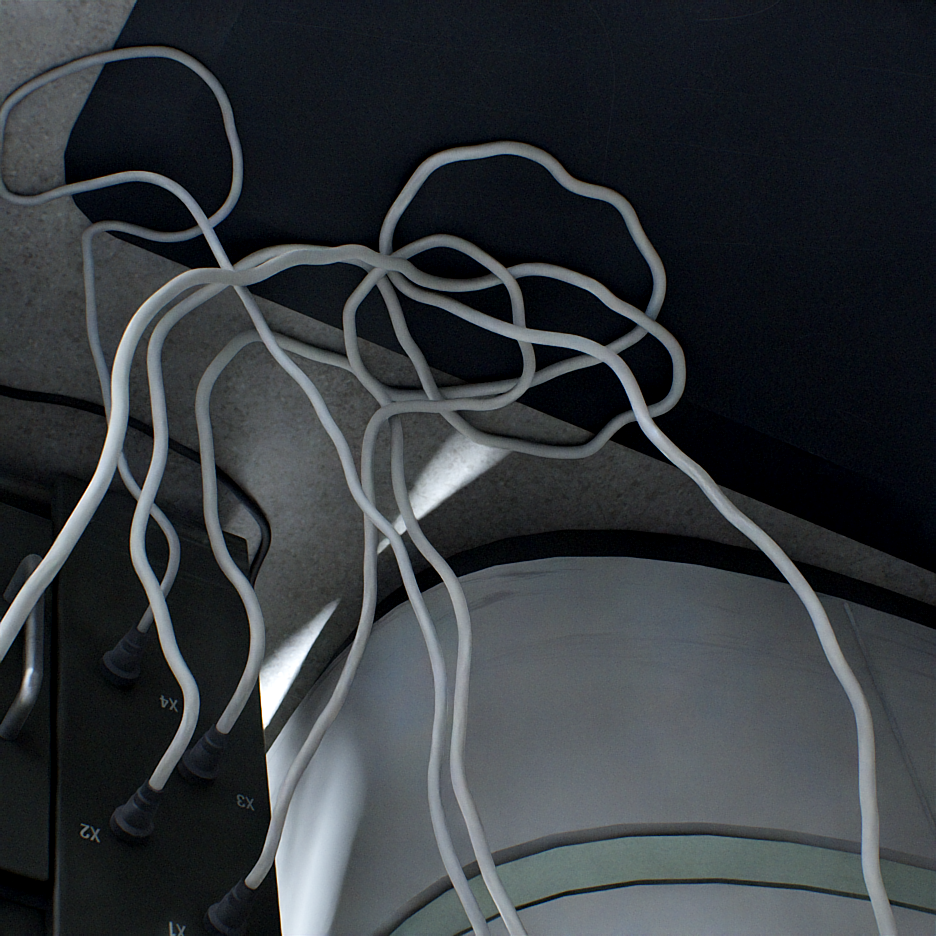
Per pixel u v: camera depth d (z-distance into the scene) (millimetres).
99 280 1456
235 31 1366
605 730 1413
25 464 1521
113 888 1242
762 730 1438
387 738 1468
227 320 1482
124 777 1311
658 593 1524
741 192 1464
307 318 1489
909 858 1393
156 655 1407
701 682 1461
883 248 1499
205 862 1292
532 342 1454
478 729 1429
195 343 1488
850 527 1627
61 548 1021
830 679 1506
